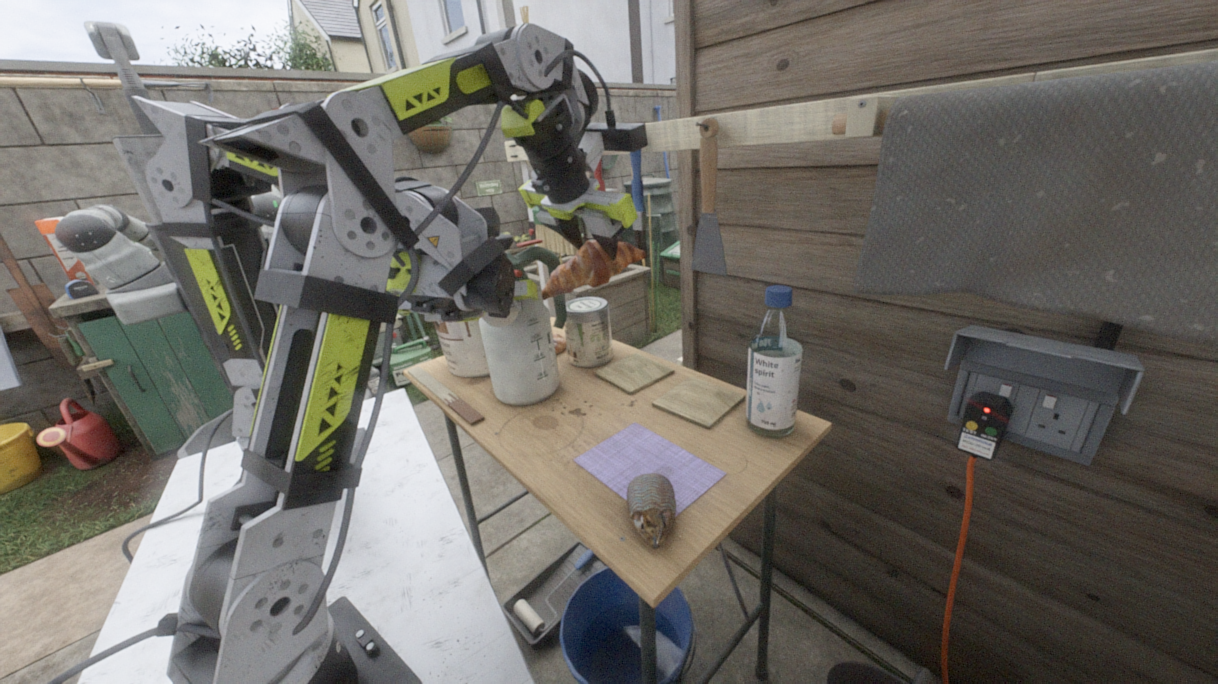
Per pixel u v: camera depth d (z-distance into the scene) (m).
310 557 0.307
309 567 0.302
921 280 0.478
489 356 0.800
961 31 0.621
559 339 1.040
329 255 0.291
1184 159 0.332
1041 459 0.712
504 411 0.814
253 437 0.315
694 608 1.178
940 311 0.755
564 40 0.453
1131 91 0.339
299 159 0.315
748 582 1.235
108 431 2.027
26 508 1.765
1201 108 0.318
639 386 0.845
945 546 0.879
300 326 0.329
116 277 1.342
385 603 0.432
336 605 0.418
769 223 0.930
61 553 1.530
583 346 0.928
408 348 2.714
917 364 0.804
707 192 0.684
